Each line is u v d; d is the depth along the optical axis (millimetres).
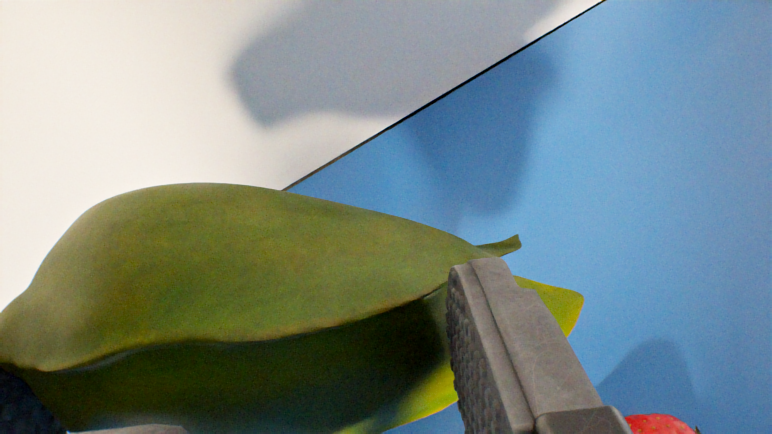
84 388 86
